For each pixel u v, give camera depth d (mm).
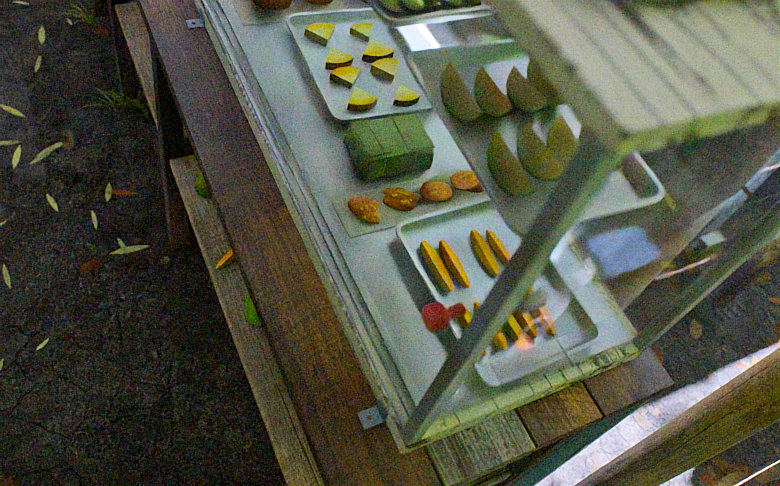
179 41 1205
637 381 986
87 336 1747
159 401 1689
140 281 1870
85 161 2067
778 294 2357
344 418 861
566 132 740
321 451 831
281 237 1003
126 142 2144
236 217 1007
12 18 2363
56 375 1671
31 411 1606
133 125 2190
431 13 836
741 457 1942
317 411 859
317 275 978
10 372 1651
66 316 1766
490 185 684
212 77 1168
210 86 1155
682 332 2166
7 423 1580
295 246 999
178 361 1760
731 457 1935
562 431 914
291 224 1021
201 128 1095
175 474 1596
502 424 902
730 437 982
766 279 2387
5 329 1711
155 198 2042
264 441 1686
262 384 1350
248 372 1359
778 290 2368
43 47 2311
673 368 2076
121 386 1690
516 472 1352
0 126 2078
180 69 1164
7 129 2076
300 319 931
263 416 1314
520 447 888
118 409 1656
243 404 1730
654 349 2101
